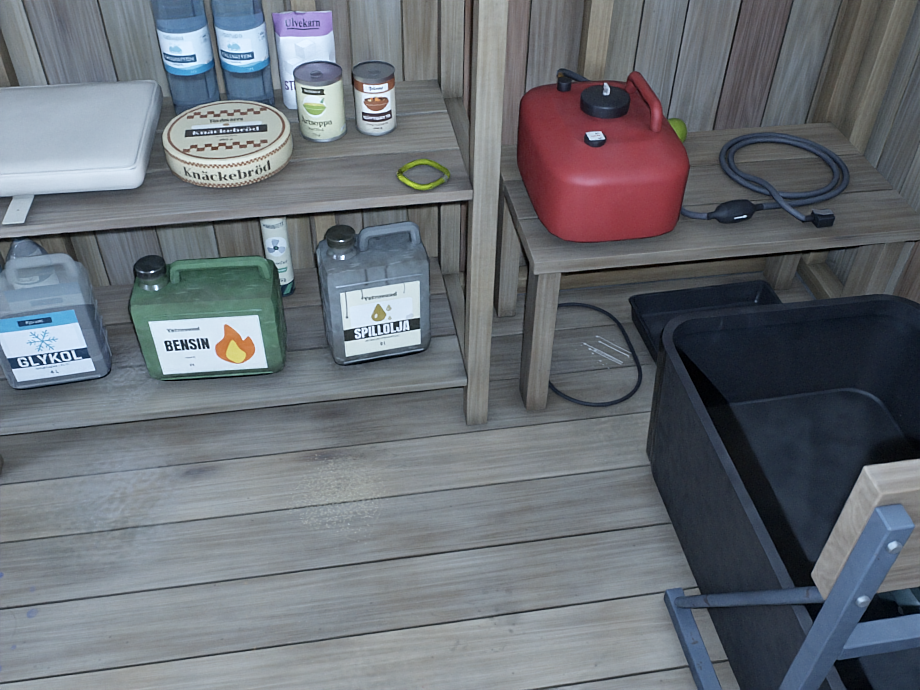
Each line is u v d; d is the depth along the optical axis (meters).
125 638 1.521
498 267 2.069
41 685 1.456
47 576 1.607
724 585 1.468
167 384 1.771
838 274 2.195
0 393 1.747
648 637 1.535
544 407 1.923
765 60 1.945
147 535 1.676
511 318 2.148
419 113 1.692
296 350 1.856
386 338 1.784
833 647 1.047
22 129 1.509
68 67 1.713
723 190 1.800
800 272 2.277
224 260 1.663
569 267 1.635
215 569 1.624
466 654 1.508
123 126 1.531
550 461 1.821
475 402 1.846
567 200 1.580
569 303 2.177
